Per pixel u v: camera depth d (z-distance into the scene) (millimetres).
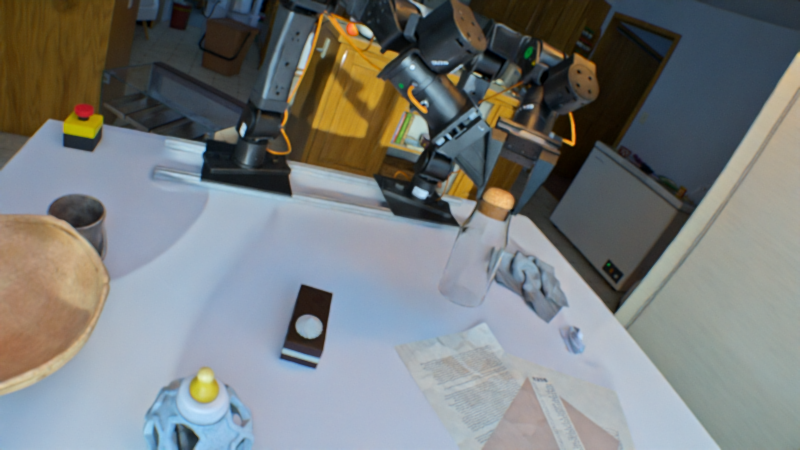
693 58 3162
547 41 4391
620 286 2997
